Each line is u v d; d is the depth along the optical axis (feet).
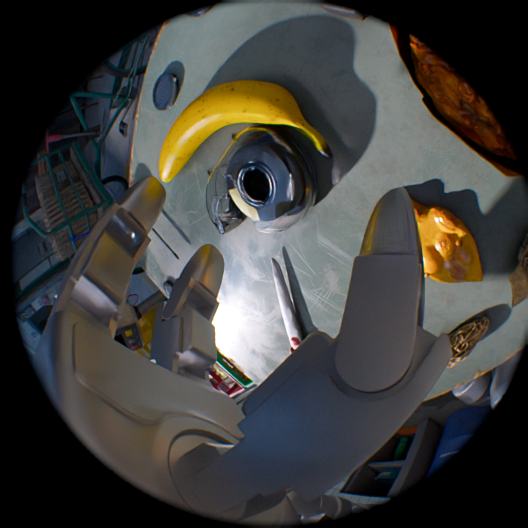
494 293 0.370
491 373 0.701
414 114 0.329
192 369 0.368
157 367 0.213
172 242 1.023
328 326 0.728
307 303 0.731
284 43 0.369
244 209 0.588
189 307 0.395
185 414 0.172
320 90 0.406
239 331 1.055
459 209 0.364
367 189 0.470
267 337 0.950
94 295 0.219
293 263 0.686
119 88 2.884
